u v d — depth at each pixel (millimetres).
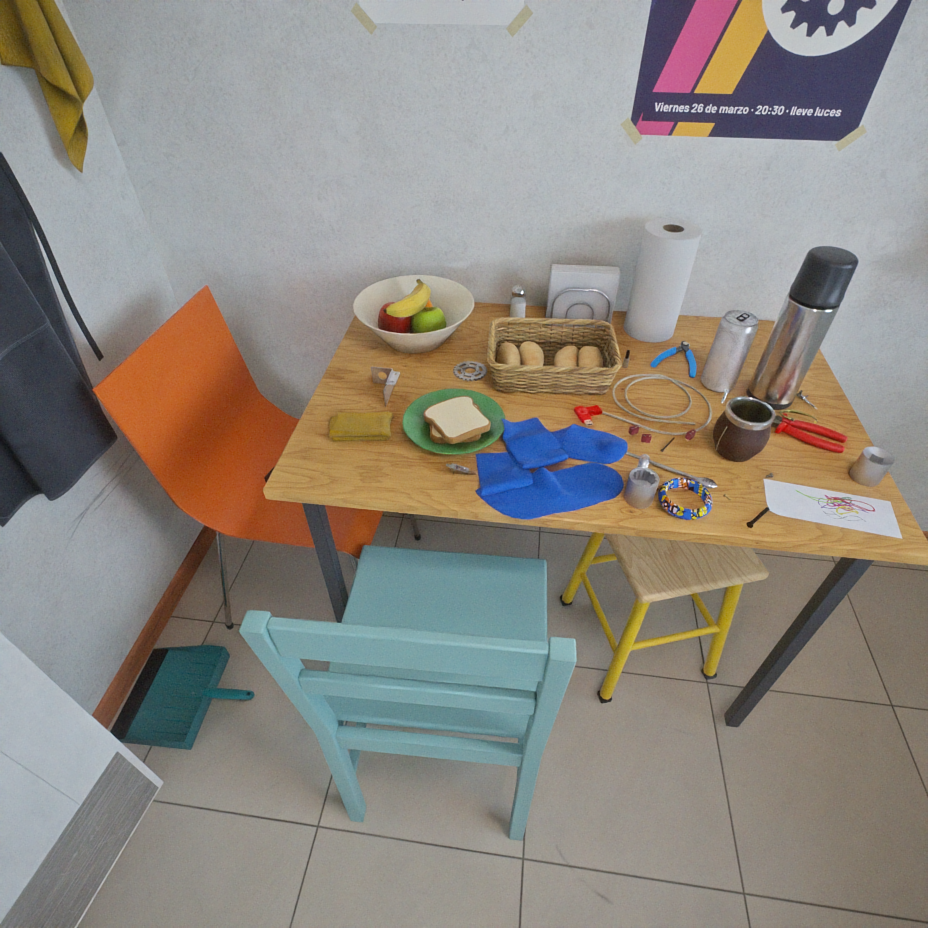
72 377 1096
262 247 1415
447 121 1170
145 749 1383
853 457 1011
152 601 1571
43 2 965
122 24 1129
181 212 1380
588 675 1512
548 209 1262
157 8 1103
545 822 1270
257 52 1131
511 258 1349
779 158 1136
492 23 1049
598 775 1338
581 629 1608
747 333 1048
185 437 1270
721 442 983
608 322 1319
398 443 1043
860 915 1151
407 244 1360
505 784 1325
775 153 1131
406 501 941
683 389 1150
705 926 1140
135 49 1156
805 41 1008
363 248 1381
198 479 1308
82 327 1174
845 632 1598
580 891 1181
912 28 978
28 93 1061
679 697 1469
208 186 1328
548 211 1265
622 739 1395
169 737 1400
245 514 1334
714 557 1228
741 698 1337
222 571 1438
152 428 1178
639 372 1198
